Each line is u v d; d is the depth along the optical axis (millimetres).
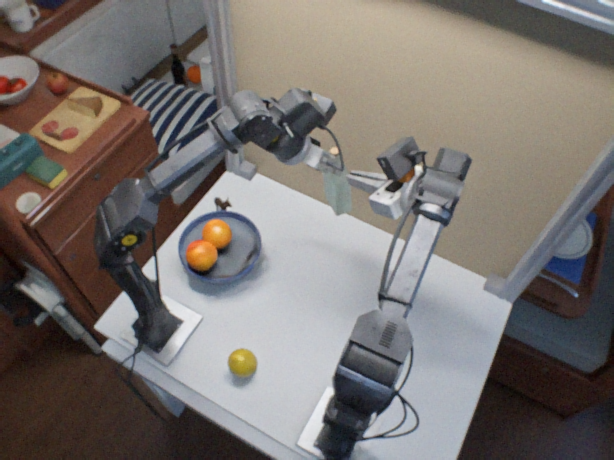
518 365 1700
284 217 1323
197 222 1230
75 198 1369
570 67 743
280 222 1313
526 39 747
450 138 970
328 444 913
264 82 1119
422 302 1192
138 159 1559
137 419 1787
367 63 937
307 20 932
